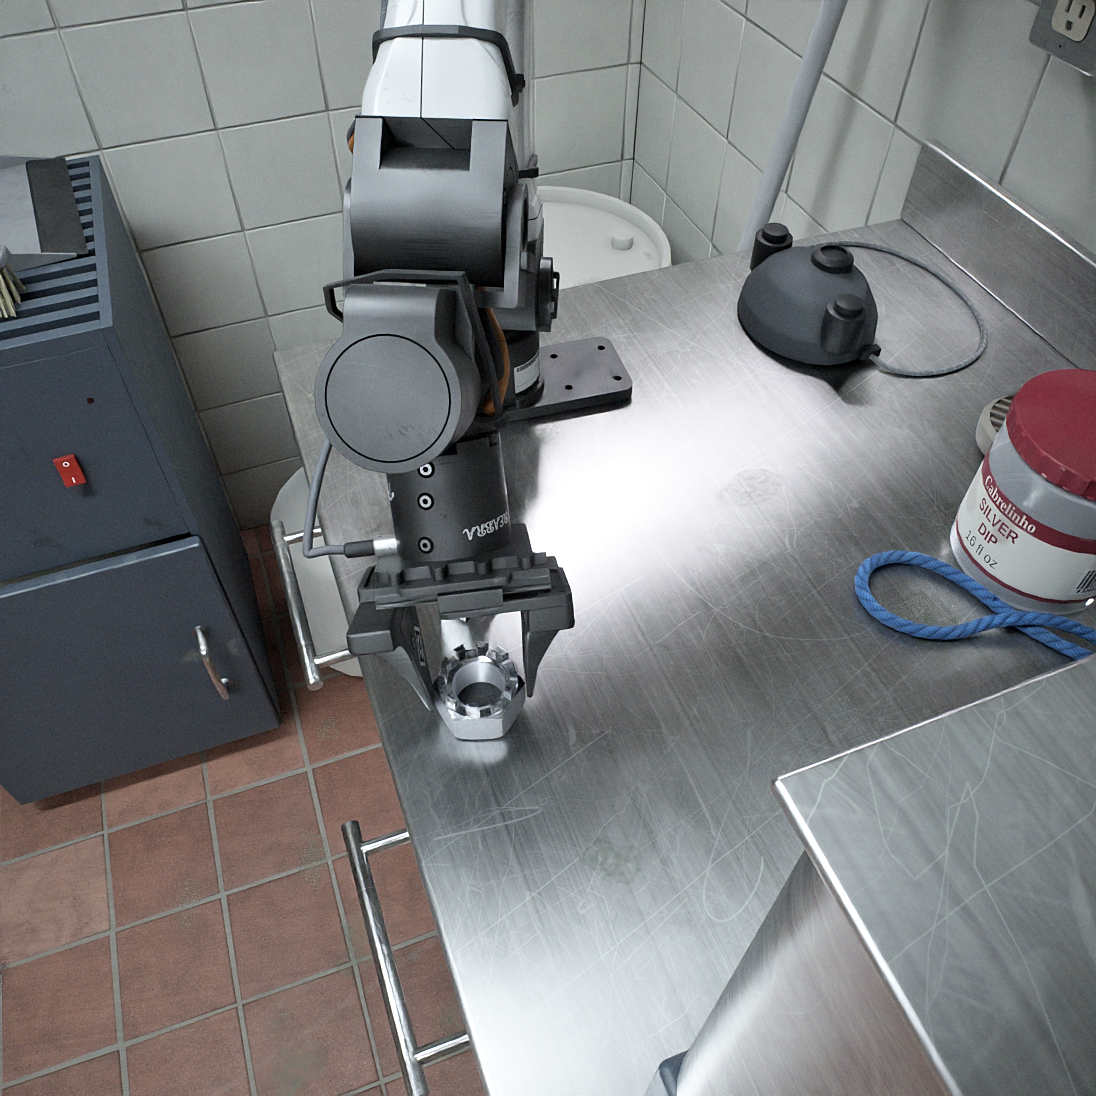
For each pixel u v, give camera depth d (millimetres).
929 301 796
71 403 916
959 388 718
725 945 442
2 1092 1136
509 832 480
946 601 580
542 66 1314
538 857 471
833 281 718
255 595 1610
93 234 982
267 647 1590
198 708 1319
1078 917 136
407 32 382
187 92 1171
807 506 634
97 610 1108
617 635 563
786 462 663
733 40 1116
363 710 1508
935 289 808
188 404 1374
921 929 135
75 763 1310
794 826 147
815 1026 167
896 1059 138
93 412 933
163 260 1323
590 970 435
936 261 838
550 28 1278
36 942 1260
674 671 546
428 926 1279
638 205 1510
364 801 1403
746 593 584
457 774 502
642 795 494
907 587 587
